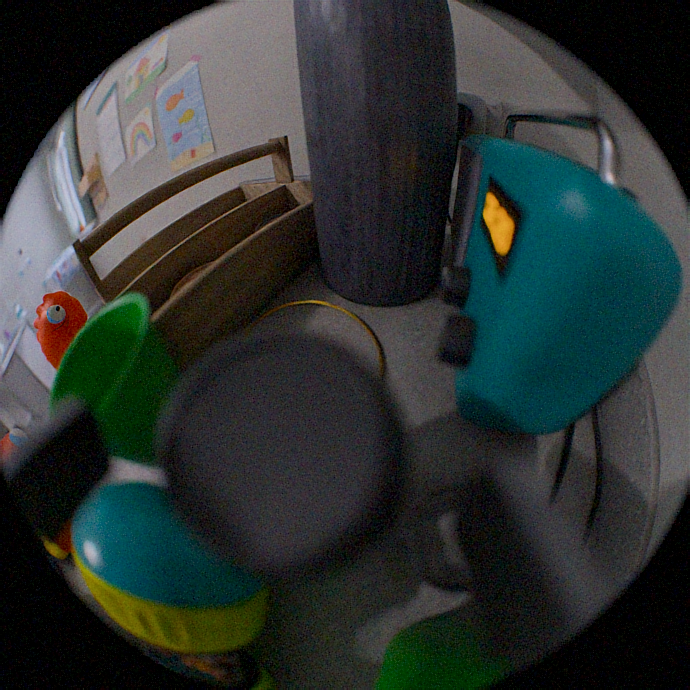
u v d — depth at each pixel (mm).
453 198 299
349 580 94
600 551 52
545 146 176
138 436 73
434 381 173
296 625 72
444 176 143
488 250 103
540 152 55
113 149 381
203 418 51
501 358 87
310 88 98
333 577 95
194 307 157
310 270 269
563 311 57
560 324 60
